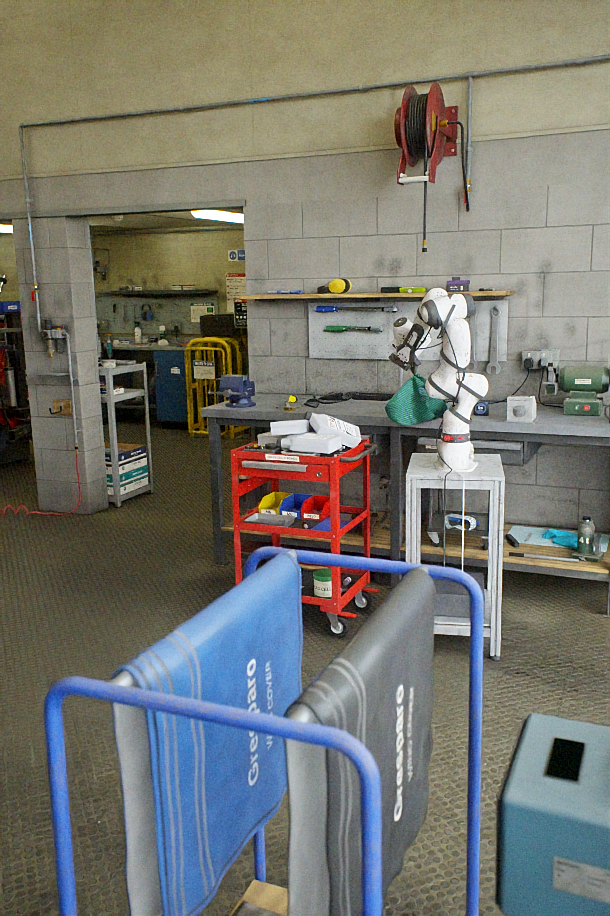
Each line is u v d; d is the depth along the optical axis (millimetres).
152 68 4945
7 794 2642
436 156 4101
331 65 4528
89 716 3097
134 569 4672
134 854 1317
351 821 1201
